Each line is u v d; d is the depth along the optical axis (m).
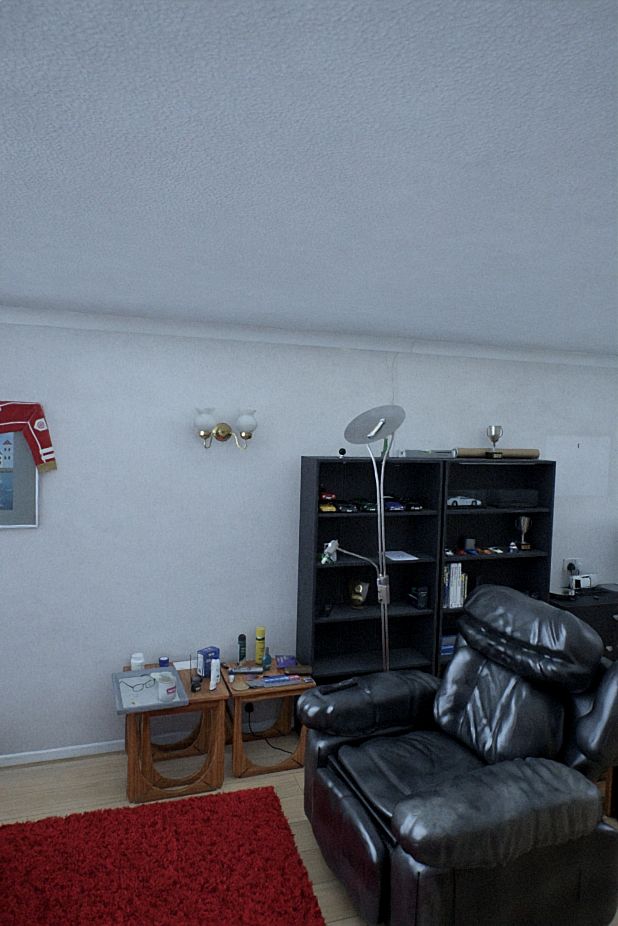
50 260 2.094
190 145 1.194
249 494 3.502
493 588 2.701
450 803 1.938
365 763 2.448
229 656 3.523
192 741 3.412
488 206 1.474
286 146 1.187
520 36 0.836
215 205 1.519
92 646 3.277
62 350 3.141
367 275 2.177
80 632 3.253
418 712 2.766
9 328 3.057
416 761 2.496
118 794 2.976
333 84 0.967
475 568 4.000
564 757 2.342
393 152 1.199
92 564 3.252
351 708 2.648
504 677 2.521
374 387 3.710
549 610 2.393
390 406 3.129
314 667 3.513
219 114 1.071
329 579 3.674
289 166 1.278
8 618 3.137
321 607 3.632
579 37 0.835
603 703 2.211
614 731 2.175
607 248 1.781
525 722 2.290
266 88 0.984
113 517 3.271
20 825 2.695
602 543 4.347
